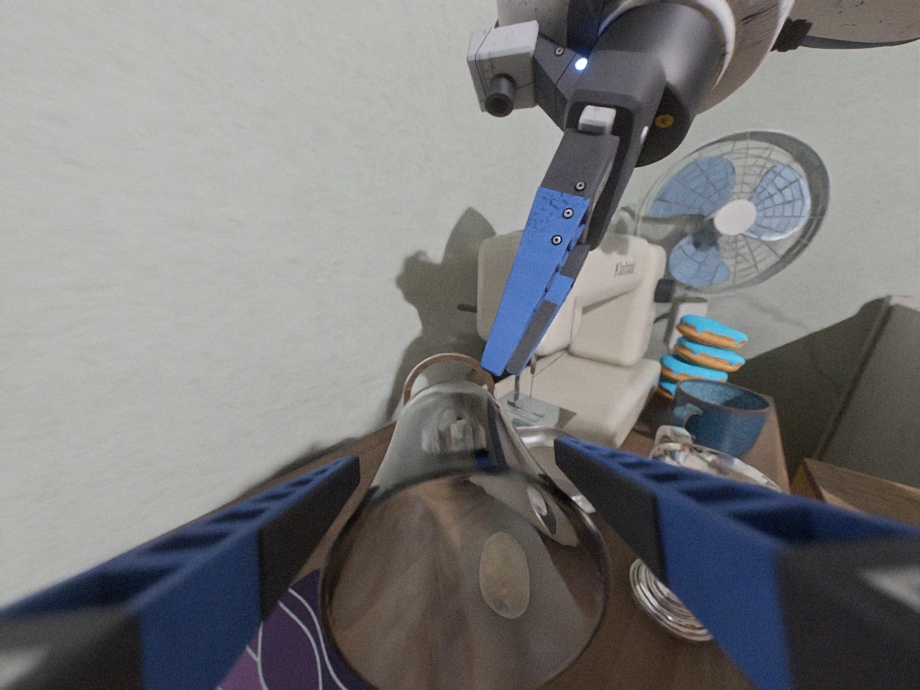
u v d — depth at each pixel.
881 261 0.852
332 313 0.379
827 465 0.506
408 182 0.418
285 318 0.340
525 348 0.181
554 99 0.154
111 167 0.227
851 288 0.899
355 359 0.417
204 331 0.289
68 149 0.212
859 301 0.894
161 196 0.250
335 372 0.399
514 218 0.619
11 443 0.221
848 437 0.857
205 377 0.298
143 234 0.247
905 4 0.129
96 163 0.222
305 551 0.060
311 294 0.355
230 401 0.318
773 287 1.010
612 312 0.468
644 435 0.433
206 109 0.258
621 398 0.387
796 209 0.768
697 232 0.844
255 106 0.281
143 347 0.261
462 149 0.477
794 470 1.077
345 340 0.400
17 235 0.204
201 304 0.283
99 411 0.250
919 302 0.825
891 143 0.800
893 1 0.130
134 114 0.230
